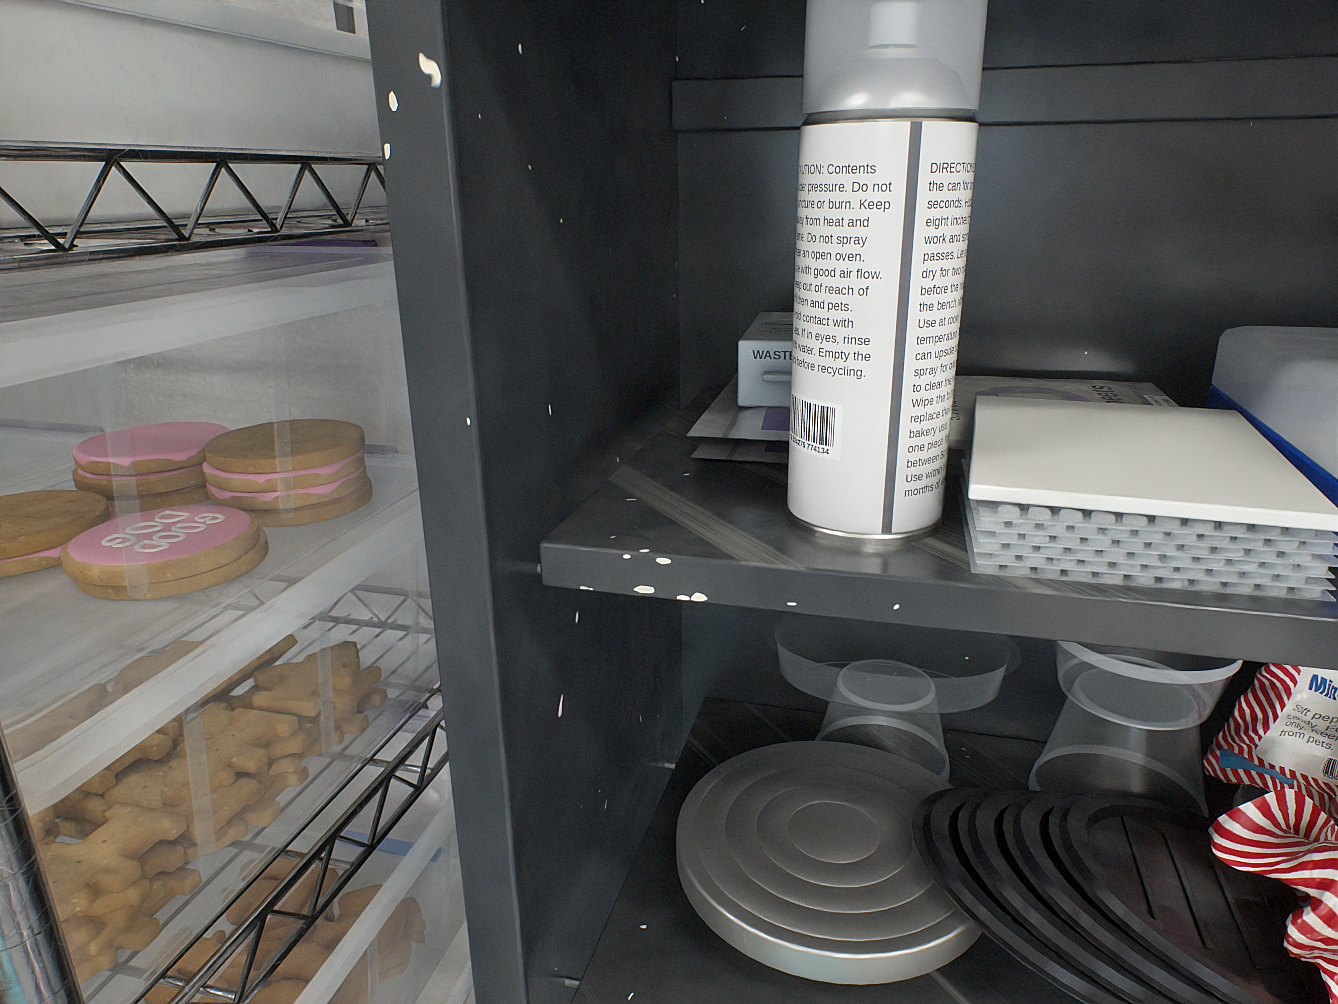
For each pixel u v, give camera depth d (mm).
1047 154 535
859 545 361
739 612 686
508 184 358
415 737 556
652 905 513
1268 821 462
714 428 458
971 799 500
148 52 377
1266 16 488
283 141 463
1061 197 541
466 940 727
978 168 547
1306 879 430
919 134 311
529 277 383
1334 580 326
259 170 450
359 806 498
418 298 321
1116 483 332
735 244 598
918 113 310
